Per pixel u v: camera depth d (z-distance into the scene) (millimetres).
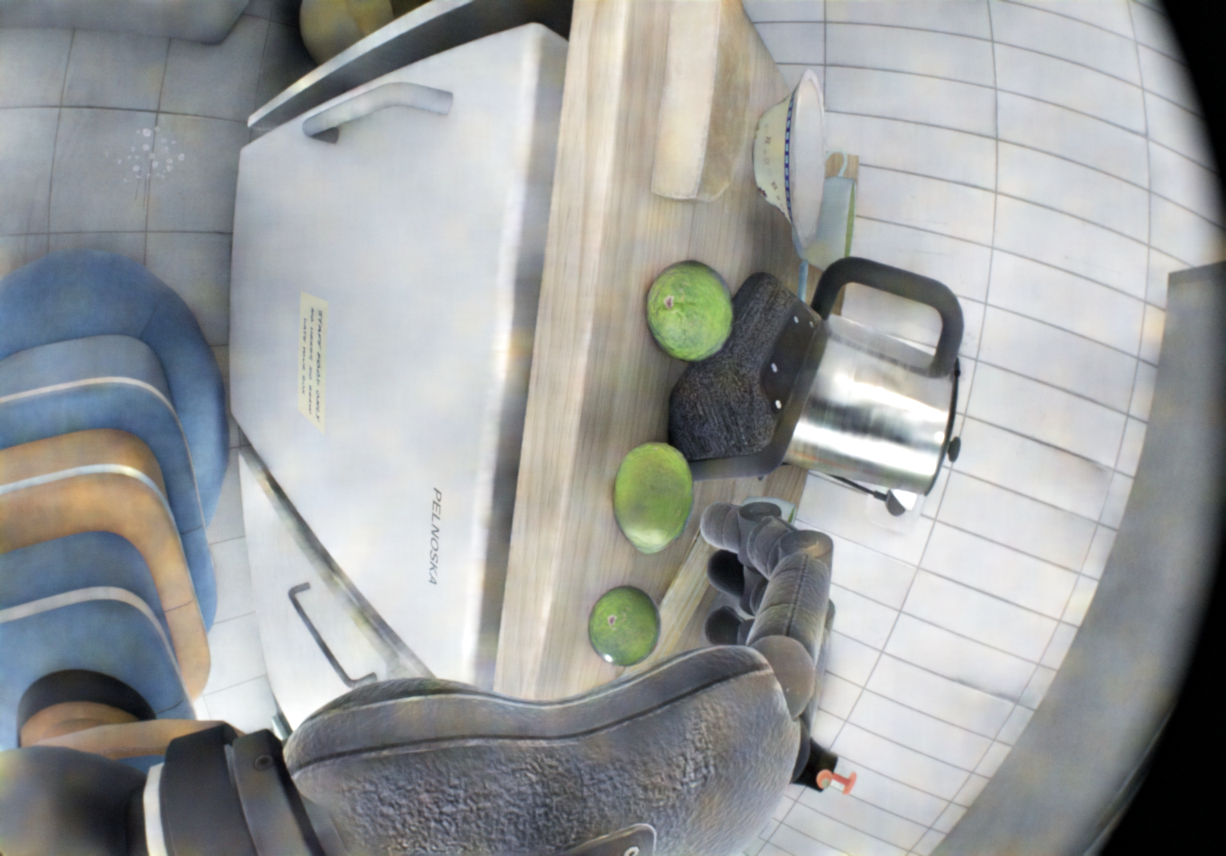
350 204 422
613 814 59
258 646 1004
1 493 227
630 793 61
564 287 229
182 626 357
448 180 319
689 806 62
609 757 64
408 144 351
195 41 644
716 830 65
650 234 245
